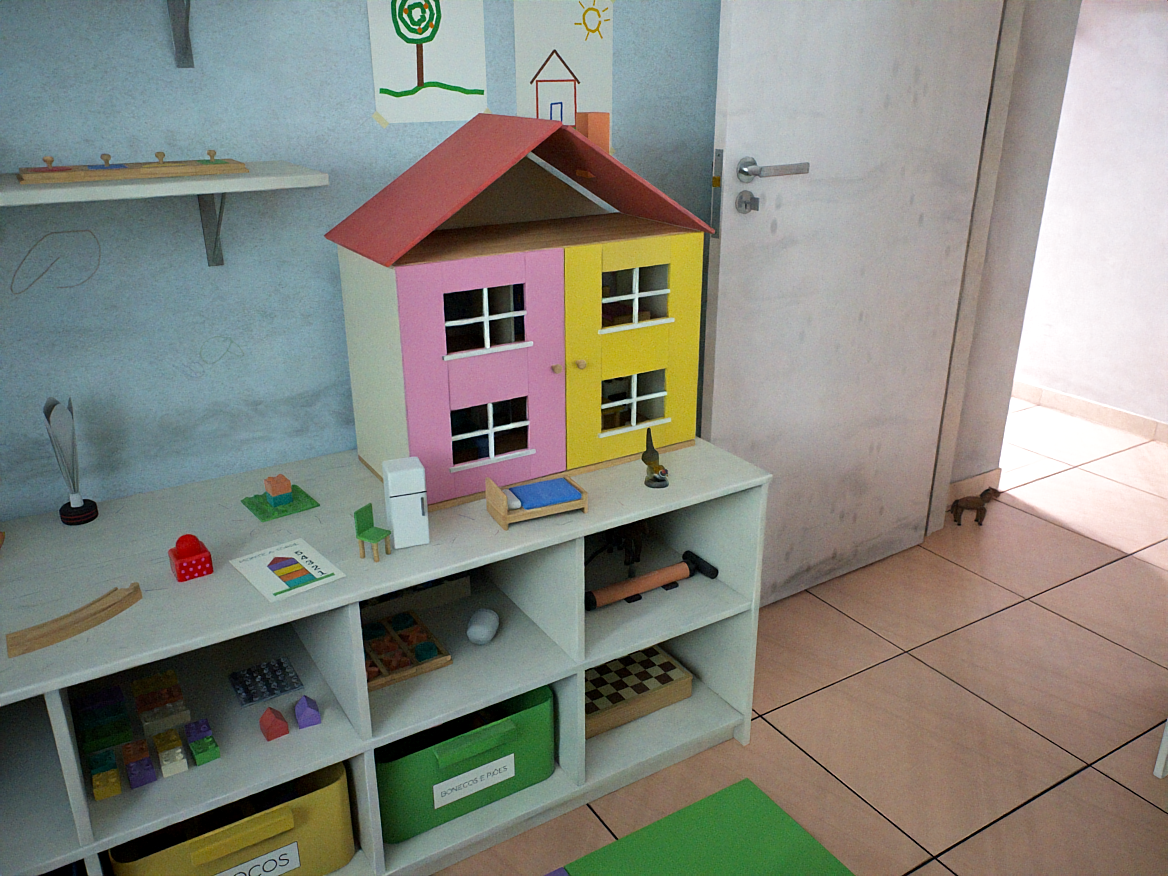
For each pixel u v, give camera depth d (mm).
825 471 2303
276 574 1344
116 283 1503
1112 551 2606
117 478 1596
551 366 1563
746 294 1979
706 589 1795
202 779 1331
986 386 2798
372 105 1623
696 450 1764
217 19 1463
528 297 1500
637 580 1765
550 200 1760
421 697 1496
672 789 1763
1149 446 3302
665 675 1890
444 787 1564
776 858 1604
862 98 1991
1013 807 1722
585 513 1519
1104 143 3310
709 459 1724
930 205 2216
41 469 1531
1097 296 3433
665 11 1860
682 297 1661
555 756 1727
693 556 1857
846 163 2024
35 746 1399
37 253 1436
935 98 2114
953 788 1766
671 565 1816
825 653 2163
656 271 1770
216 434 1659
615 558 1908
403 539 1408
